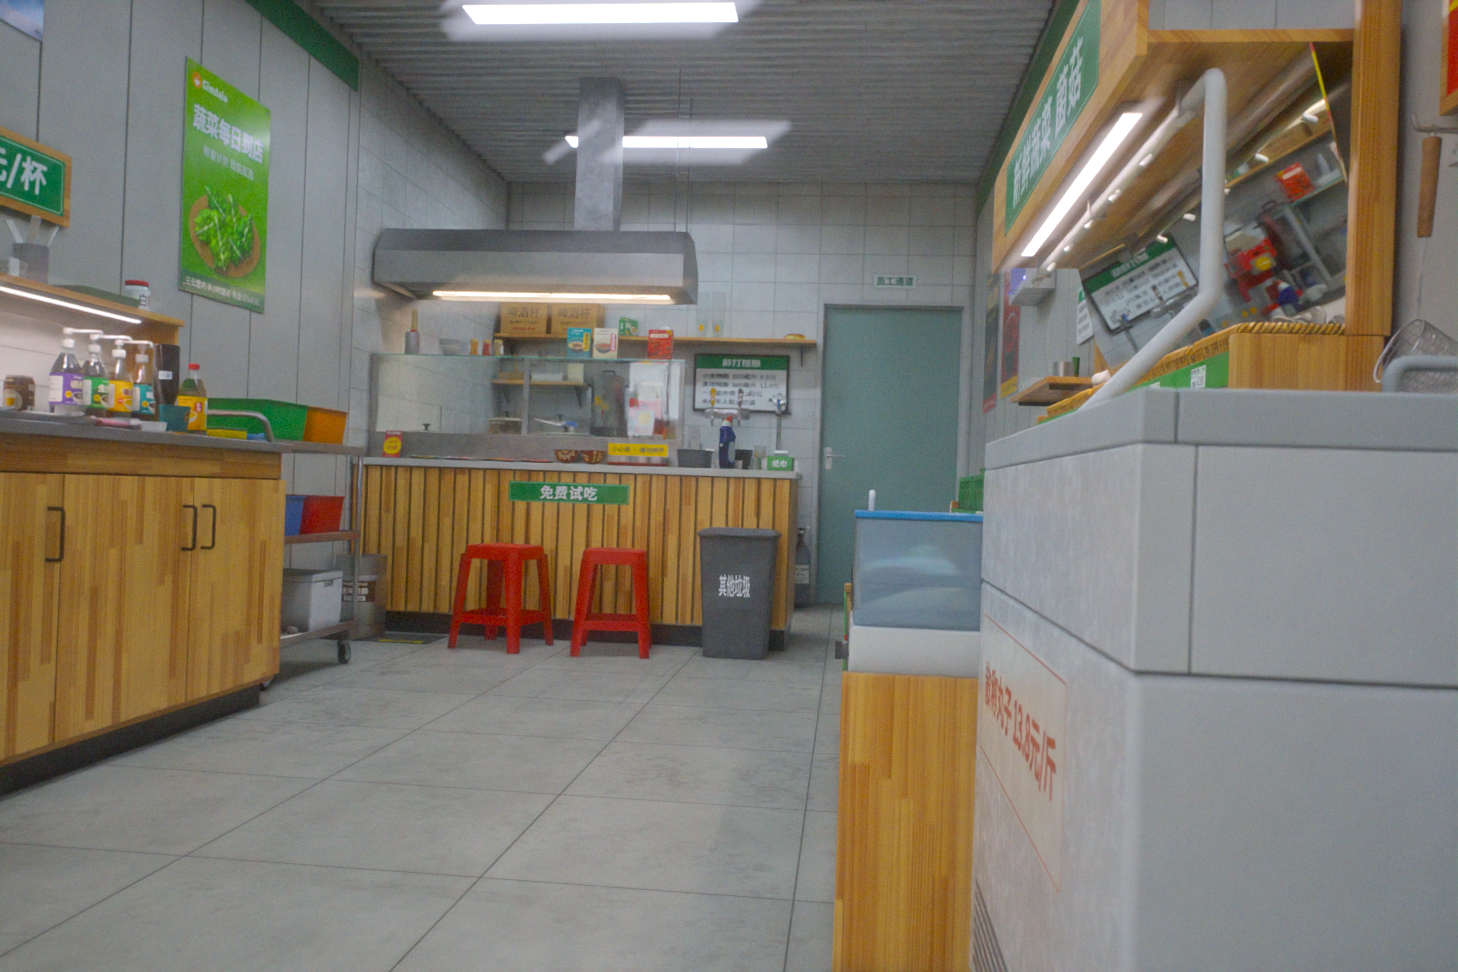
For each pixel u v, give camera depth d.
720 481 5.385
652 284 5.580
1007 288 5.916
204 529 3.250
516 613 5.004
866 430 7.735
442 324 6.758
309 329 5.107
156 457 3.046
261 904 1.979
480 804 2.640
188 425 3.643
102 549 2.807
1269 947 0.776
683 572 5.400
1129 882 0.789
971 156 6.966
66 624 2.686
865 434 7.736
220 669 3.359
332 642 5.142
